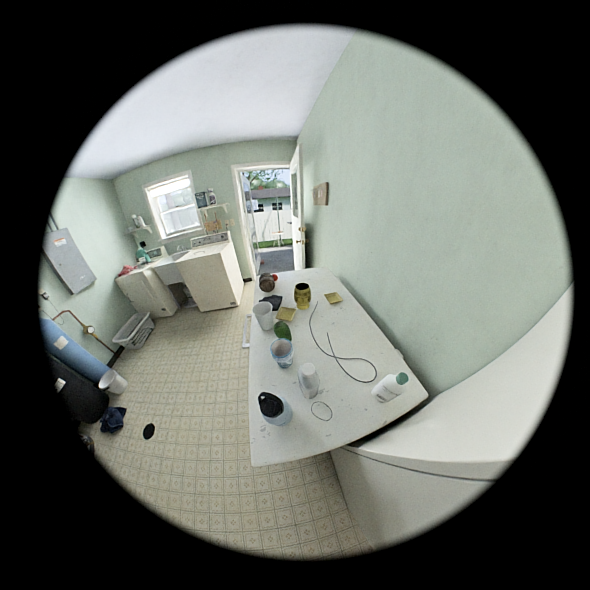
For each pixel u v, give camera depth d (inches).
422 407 12.32
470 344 9.91
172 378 39.91
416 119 8.81
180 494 12.05
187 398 35.08
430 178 11.03
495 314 7.48
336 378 16.27
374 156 17.83
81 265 25.18
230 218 75.90
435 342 14.58
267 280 30.90
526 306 4.83
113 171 29.39
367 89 11.75
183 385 38.67
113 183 35.74
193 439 24.99
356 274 33.72
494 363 6.47
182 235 70.82
